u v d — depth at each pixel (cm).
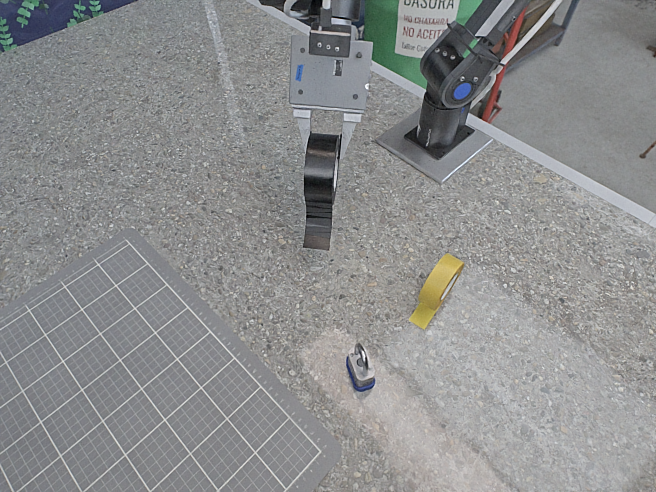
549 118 217.5
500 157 72.1
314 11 48.3
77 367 51.8
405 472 44.8
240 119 79.2
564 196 66.8
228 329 54.4
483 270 59.1
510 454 45.7
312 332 54.2
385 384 50.2
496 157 72.1
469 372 50.9
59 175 71.5
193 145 75.2
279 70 88.2
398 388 49.9
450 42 63.0
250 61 90.3
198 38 96.1
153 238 63.4
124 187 69.6
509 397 49.1
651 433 46.6
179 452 46.1
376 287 57.9
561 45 256.7
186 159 73.2
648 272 58.5
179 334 54.1
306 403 49.1
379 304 56.4
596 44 256.7
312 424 47.5
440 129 68.2
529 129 212.9
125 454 46.1
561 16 276.6
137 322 55.2
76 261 60.9
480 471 44.8
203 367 51.5
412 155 71.4
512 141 74.8
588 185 68.4
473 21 58.3
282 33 96.7
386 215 65.2
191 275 59.5
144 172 71.5
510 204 66.0
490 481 44.2
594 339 53.0
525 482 44.1
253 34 96.7
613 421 47.4
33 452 46.4
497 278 58.4
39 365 52.1
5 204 67.9
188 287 58.1
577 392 49.3
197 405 49.0
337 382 50.5
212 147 74.8
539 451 45.8
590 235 62.3
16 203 68.0
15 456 46.2
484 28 57.1
